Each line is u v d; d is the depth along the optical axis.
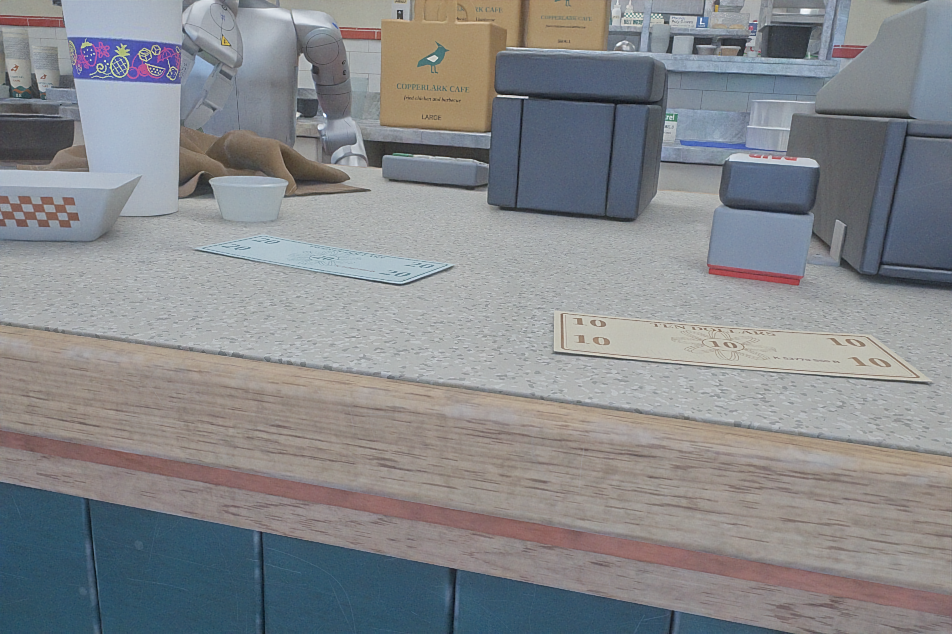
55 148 0.878
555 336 0.350
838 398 0.297
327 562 0.392
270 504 0.376
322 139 1.400
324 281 0.434
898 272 0.496
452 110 2.314
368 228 0.607
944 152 0.472
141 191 0.598
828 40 2.544
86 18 0.552
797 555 0.256
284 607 0.406
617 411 0.273
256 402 0.291
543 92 0.699
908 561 0.248
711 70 2.487
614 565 0.340
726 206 0.502
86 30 0.555
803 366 0.330
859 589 0.315
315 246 0.525
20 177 0.540
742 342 0.360
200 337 0.328
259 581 0.407
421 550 0.362
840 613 0.321
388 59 2.319
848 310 0.432
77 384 0.309
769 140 2.147
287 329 0.345
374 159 2.816
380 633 0.395
